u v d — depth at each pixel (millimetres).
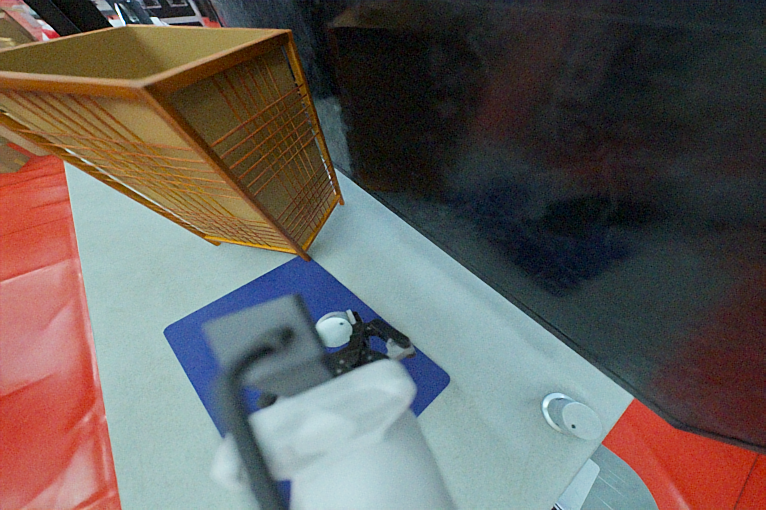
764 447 155
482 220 223
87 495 696
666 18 81
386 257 425
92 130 190
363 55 201
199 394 291
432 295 379
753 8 69
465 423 276
